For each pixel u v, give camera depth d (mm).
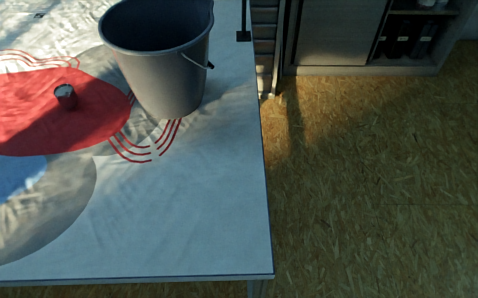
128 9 933
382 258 1590
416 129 2117
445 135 2085
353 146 2028
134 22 965
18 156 923
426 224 1701
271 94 2267
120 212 813
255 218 802
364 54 2314
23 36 1299
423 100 2288
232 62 1191
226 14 1401
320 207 1763
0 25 1350
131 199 836
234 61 1194
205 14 940
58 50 1239
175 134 973
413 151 2003
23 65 1182
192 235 774
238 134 973
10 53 1228
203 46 854
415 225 1698
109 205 825
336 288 1503
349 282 1520
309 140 2058
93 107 1046
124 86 1109
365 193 1817
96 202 830
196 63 824
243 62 1191
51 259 740
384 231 1677
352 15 2092
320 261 1581
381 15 2091
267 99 2294
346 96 2313
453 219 1719
